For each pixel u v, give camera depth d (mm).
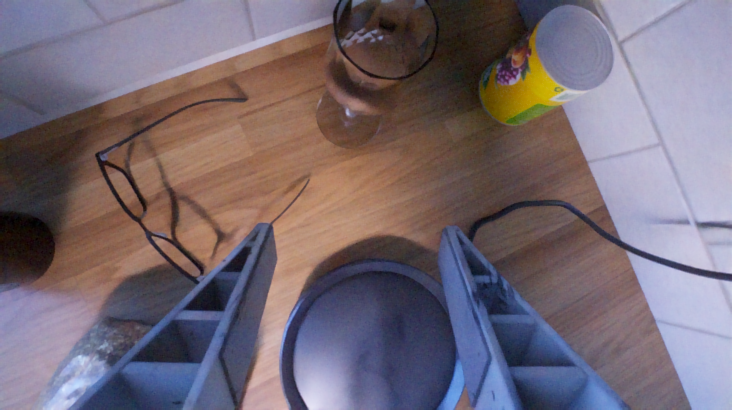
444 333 358
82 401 69
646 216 376
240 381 93
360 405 339
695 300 362
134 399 80
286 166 359
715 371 372
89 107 331
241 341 93
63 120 326
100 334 278
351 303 344
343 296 343
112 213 328
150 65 323
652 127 332
